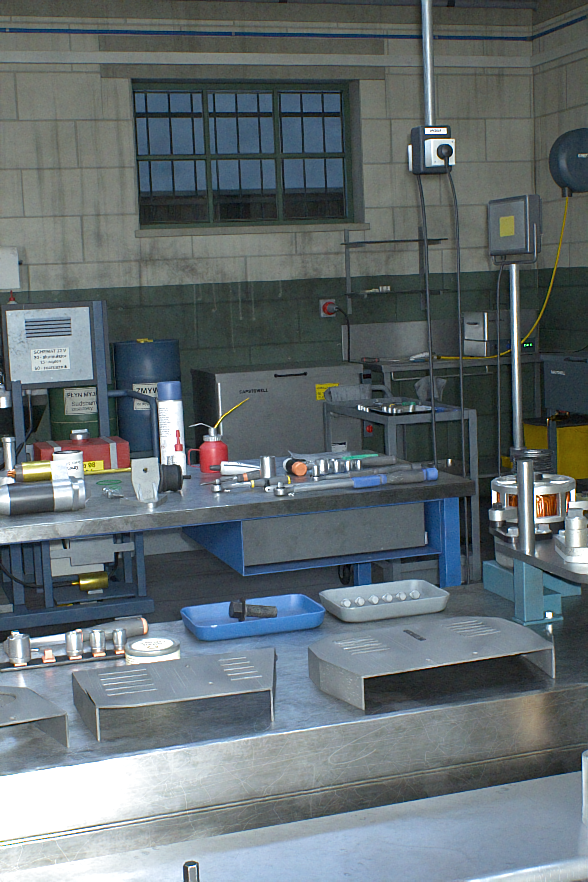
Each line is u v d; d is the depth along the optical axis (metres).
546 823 1.166
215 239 7.165
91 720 1.422
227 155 7.301
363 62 7.284
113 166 6.952
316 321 7.398
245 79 7.148
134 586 4.969
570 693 1.320
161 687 1.449
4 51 6.677
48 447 4.687
